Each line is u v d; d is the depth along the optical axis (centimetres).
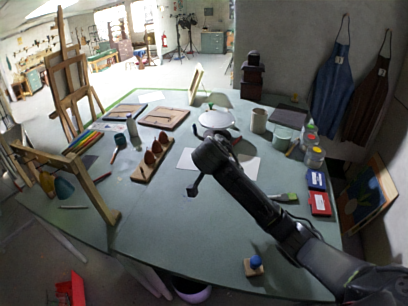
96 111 341.1
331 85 124.9
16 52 423.3
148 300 113.7
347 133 142.6
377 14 82.6
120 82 469.4
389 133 118.7
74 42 823.3
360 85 115.2
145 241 59.2
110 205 75.6
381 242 106.9
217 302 113.1
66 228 66.2
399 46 88.1
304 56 123.3
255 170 82.4
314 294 43.6
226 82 422.4
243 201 40.2
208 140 39.4
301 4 100.8
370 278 16.9
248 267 50.1
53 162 48.7
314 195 68.2
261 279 49.0
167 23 535.4
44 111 377.1
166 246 58.0
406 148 96.0
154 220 65.3
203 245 58.1
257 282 48.5
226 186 40.0
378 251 107.3
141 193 80.5
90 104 174.7
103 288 117.4
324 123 147.2
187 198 72.5
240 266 52.5
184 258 55.0
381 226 112.3
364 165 155.6
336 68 115.0
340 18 96.8
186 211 68.1
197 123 113.5
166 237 60.4
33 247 135.0
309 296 43.5
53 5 405.0
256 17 116.2
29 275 113.9
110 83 472.5
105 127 124.4
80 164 49.6
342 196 163.2
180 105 143.7
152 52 782.1
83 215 71.4
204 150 39.2
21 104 459.0
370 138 142.5
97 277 123.4
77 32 780.9
